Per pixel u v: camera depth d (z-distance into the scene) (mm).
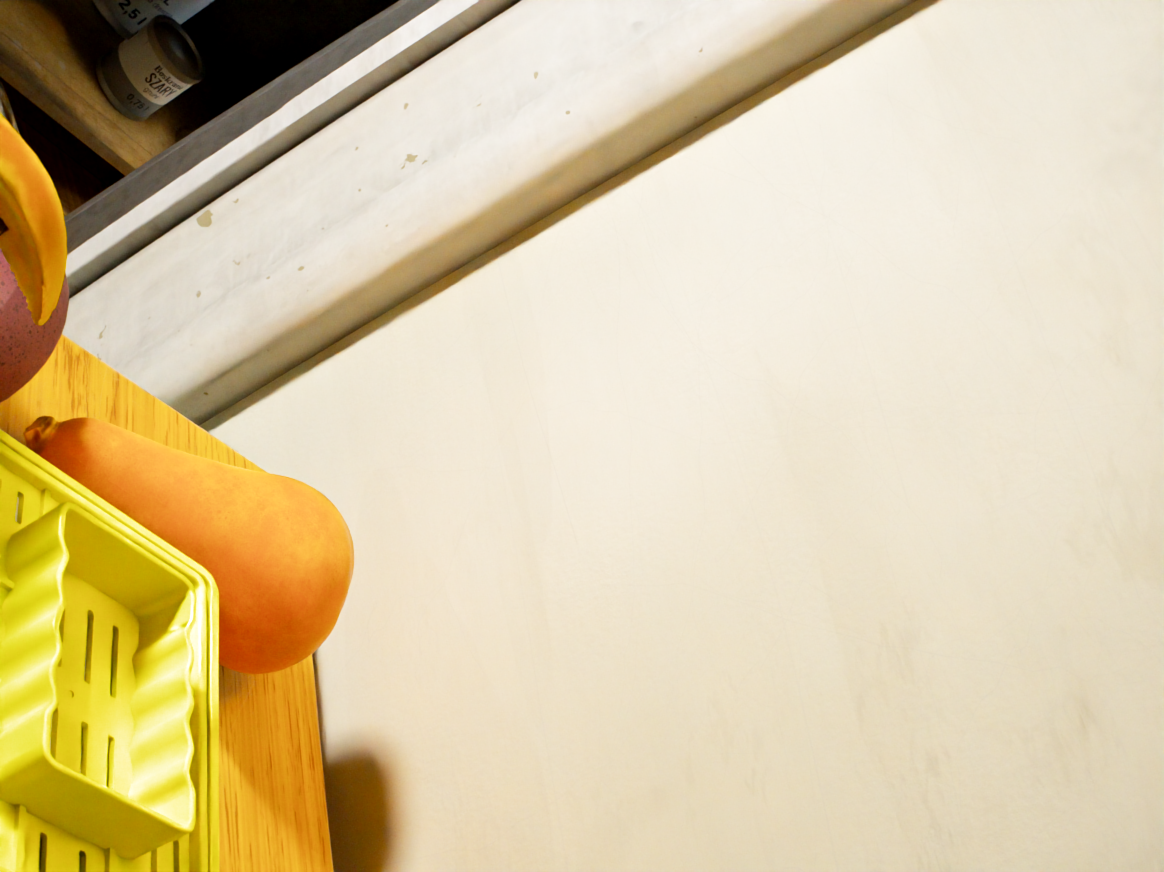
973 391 560
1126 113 579
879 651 532
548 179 702
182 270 823
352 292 733
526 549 633
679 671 570
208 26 2714
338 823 619
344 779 627
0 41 2072
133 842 373
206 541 534
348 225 740
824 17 660
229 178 826
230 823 541
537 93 735
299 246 776
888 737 516
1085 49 603
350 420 724
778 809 524
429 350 718
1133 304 541
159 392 766
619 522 615
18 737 352
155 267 838
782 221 643
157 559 414
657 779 554
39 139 2336
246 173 825
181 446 624
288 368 762
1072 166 581
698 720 556
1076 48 605
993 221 589
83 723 390
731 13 670
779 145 664
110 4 2339
